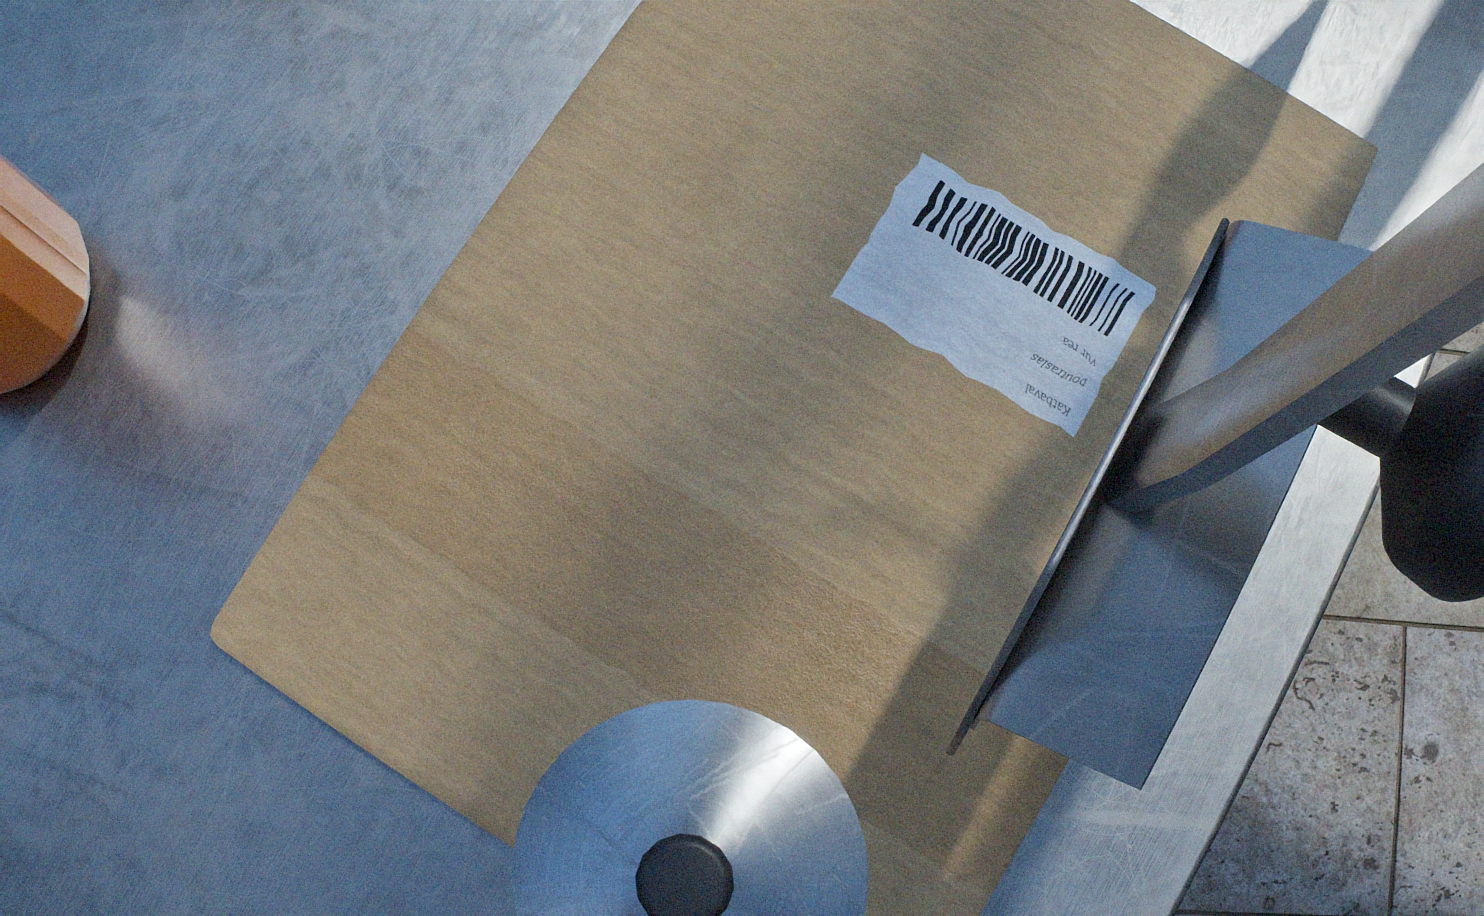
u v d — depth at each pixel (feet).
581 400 1.274
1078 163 1.329
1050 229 1.313
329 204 1.330
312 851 1.191
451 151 1.343
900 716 1.212
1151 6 1.385
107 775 1.203
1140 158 1.331
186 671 1.226
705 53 1.354
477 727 1.207
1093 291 1.299
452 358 1.283
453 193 1.332
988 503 1.255
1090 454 1.265
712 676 1.219
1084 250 1.308
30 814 1.193
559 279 1.300
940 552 1.244
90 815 1.195
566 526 1.248
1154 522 0.891
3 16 1.385
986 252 1.307
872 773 1.200
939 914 1.173
